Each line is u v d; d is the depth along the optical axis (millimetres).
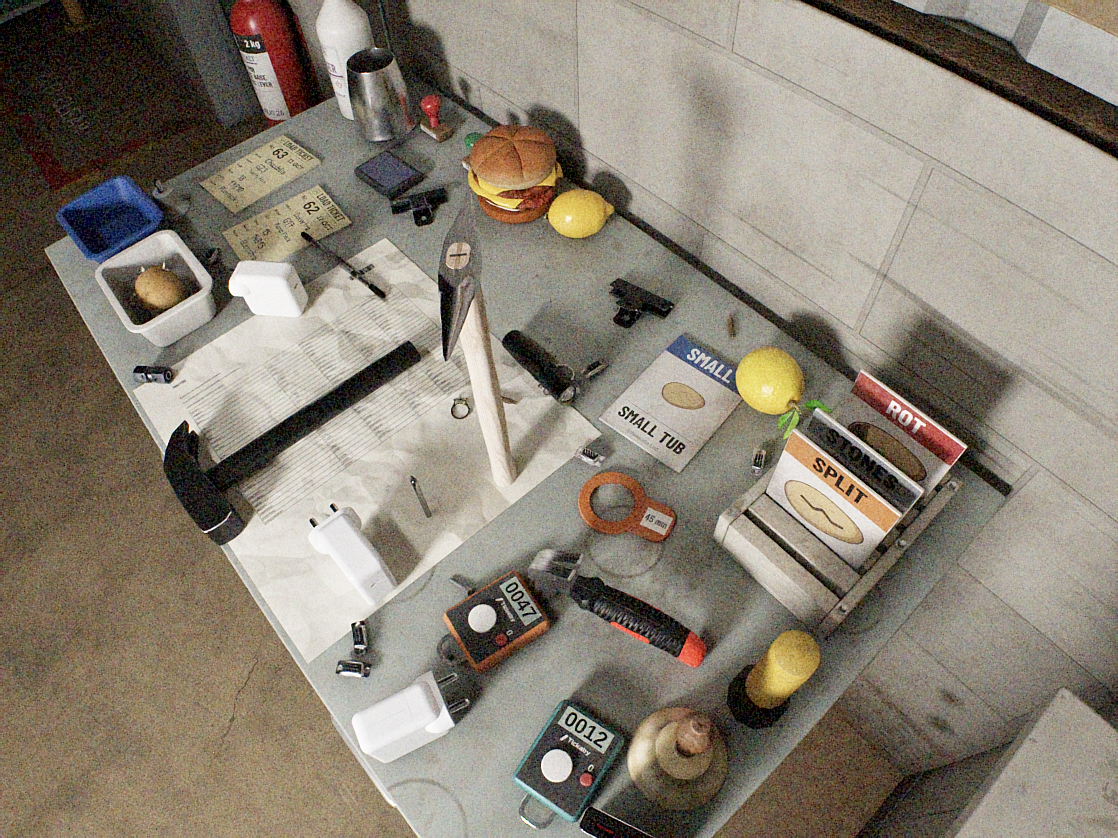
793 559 615
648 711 599
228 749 1381
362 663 620
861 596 594
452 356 813
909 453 606
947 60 527
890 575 658
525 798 551
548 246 907
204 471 738
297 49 1470
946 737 1110
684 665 620
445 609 653
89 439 1801
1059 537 698
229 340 836
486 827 553
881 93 574
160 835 1291
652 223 929
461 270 467
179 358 825
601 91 848
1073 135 477
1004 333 618
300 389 793
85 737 1391
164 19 2321
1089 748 417
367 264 898
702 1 656
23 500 1705
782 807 1303
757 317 834
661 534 682
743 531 631
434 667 624
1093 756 414
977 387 676
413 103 1094
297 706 1428
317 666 626
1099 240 503
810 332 819
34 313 2062
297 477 732
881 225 655
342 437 757
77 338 1998
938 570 659
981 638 895
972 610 877
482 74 1024
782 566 612
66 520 1672
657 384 780
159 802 1324
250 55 1401
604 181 955
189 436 746
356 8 957
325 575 672
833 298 759
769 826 1286
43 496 1710
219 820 1308
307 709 1425
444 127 1029
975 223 578
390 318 847
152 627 1522
